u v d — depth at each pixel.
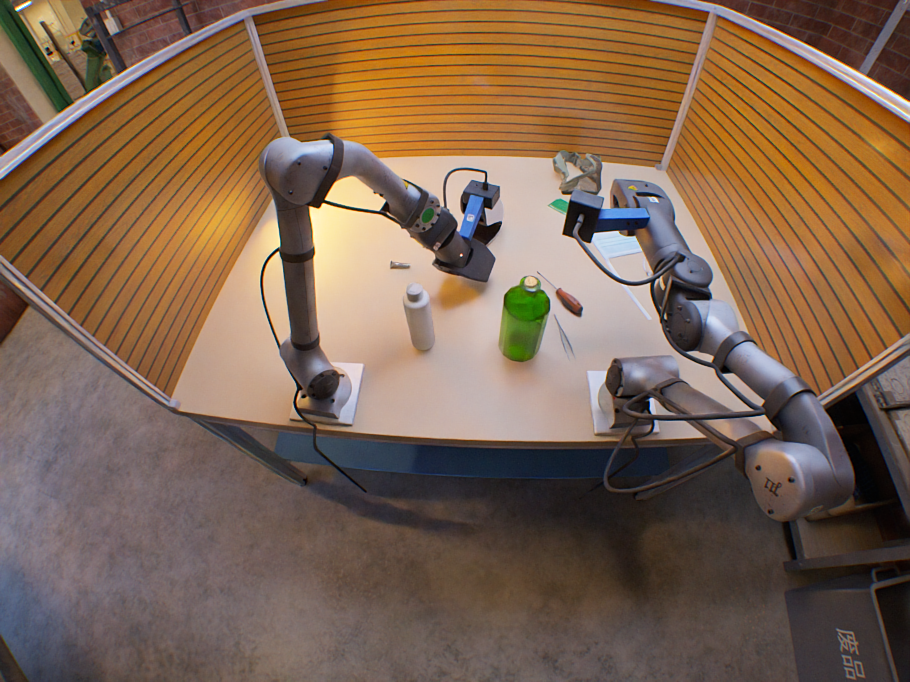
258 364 0.782
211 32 0.699
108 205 0.541
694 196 0.994
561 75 0.967
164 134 0.652
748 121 0.700
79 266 0.494
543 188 1.101
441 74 1.000
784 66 0.550
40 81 1.572
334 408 0.675
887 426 0.726
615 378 0.585
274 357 0.790
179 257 0.756
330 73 1.001
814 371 0.550
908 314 0.359
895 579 0.636
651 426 0.595
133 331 0.629
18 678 0.545
